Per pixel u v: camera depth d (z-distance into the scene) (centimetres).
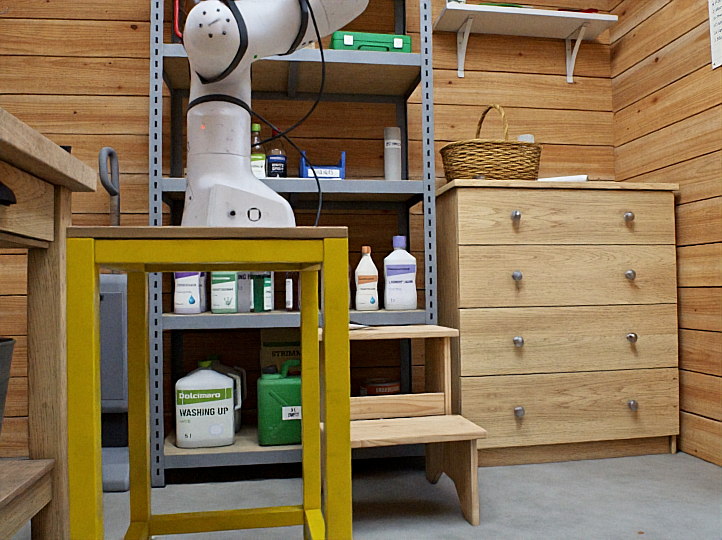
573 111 250.4
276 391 191.4
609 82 253.6
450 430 150.5
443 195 212.9
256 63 201.9
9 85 217.5
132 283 120.0
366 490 177.6
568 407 200.4
